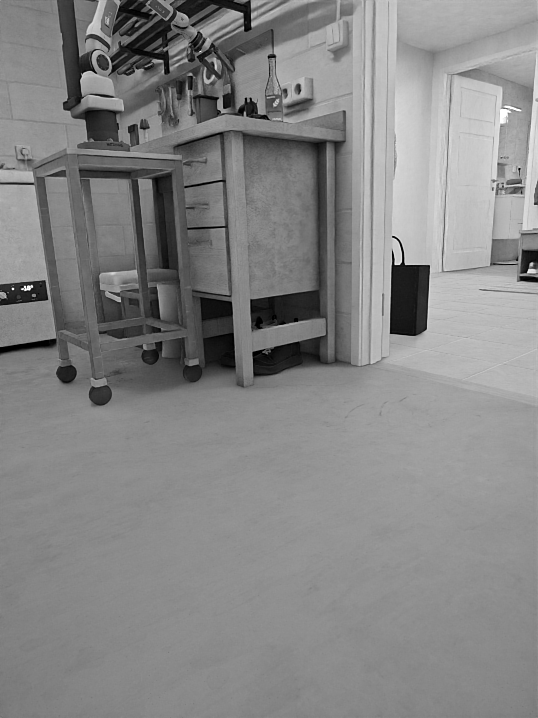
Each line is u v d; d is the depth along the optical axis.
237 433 1.351
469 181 5.503
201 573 0.801
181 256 1.691
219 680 0.606
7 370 2.070
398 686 0.589
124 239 3.303
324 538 0.881
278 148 1.701
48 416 1.524
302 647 0.651
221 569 0.809
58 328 1.805
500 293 3.786
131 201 1.910
